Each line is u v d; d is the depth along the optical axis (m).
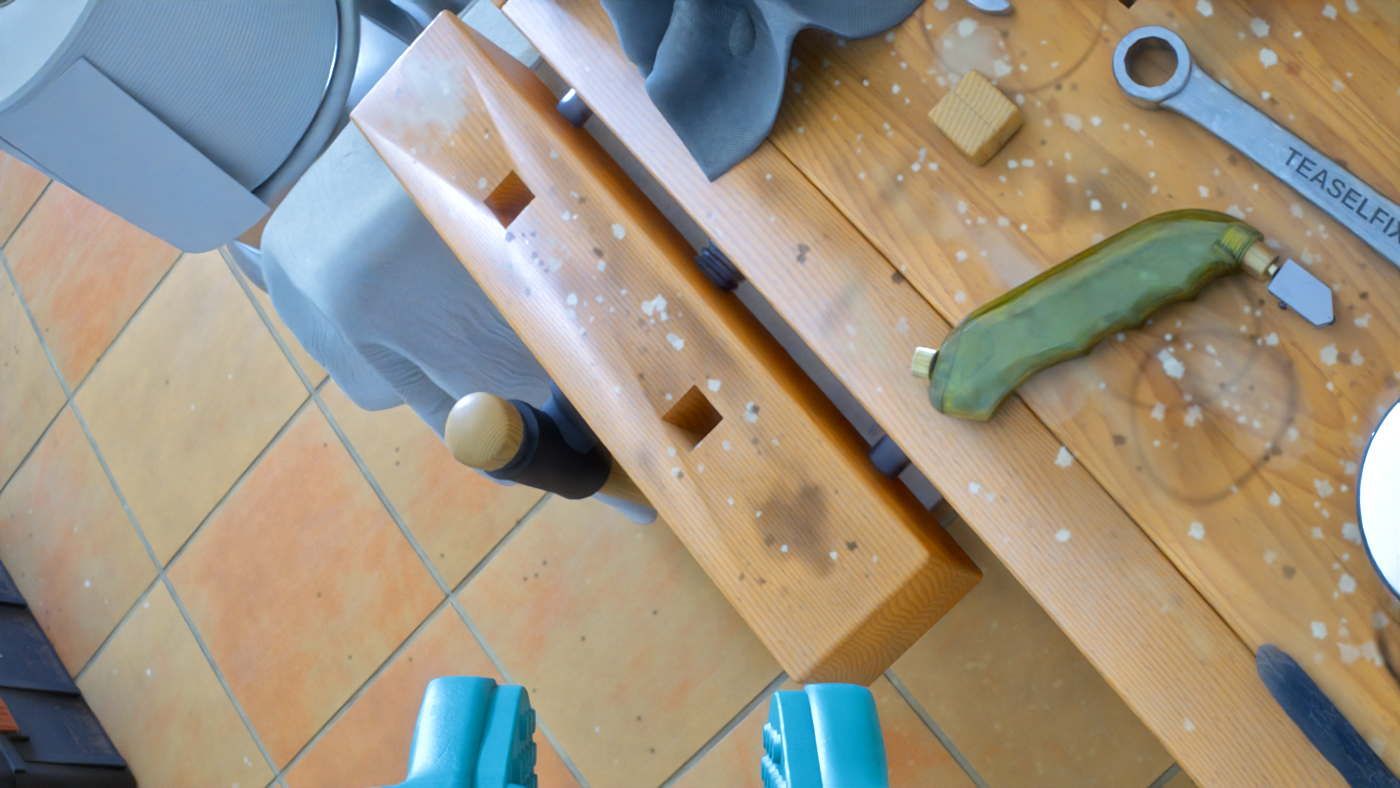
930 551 0.578
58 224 2.087
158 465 1.907
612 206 0.658
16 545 2.007
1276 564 0.517
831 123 0.621
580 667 1.598
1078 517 0.551
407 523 1.722
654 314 0.639
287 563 1.786
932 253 0.593
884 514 0.582
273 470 1.821
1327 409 0.519
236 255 1.285
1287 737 0.504
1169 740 0.521
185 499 1.875
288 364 1.840
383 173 0.869
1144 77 0.569
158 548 1.882
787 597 0.592
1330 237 0.528
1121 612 0.538
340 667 1.727
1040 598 0.551
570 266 0.661
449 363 0.938
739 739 1.510
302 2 1.056
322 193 0.885
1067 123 0.579
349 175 0.874
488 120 0.695
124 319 1.985
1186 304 0.547
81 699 1.885
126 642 1.880
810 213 0.618
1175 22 0.567
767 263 0.622
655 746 1.546
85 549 1.942
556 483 0.710
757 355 0.621
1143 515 0.541
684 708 1.541
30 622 1.940
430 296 0.913
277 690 1.760
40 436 2.022
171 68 0.959
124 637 1.883
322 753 1.717
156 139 0.986
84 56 0.900
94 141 0.959
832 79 0.625
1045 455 0.560
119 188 1.013
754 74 0.630
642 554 1.592
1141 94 0.556
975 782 1.406
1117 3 0.579
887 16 0.613
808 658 0.584
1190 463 0.537
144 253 1.992
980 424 0.573
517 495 1.668
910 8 0.614
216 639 1.814
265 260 0.918
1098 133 0.573
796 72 0.632
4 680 1.771
